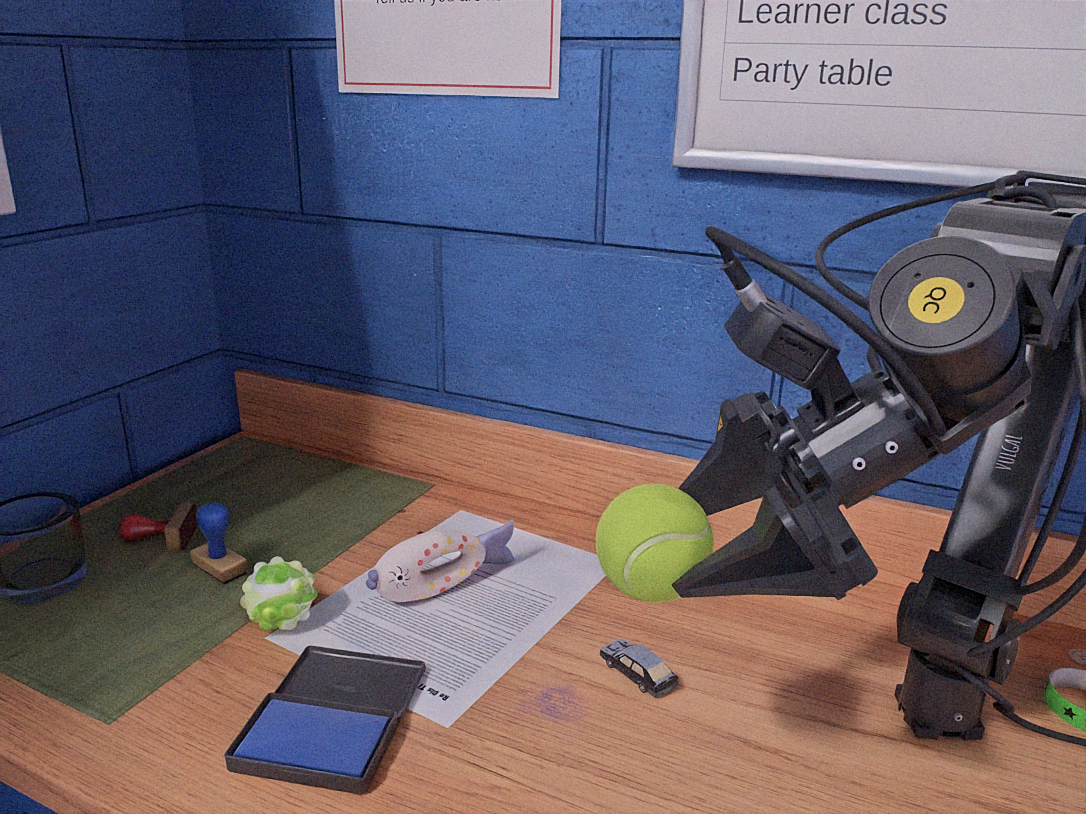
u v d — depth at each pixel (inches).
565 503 39.94
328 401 44.29
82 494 40.99
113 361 41.30
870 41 28.73
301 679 28.17
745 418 19.80
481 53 35.25
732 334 17.04
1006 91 27.50
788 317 16.48
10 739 25.41
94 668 28.54
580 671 29.10
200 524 33.01
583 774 24.76
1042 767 25.15
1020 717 26.67
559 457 39.24
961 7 27.27
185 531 35.70
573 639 30.75
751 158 31.43
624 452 37.69
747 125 31.37
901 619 25.60
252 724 25.80
